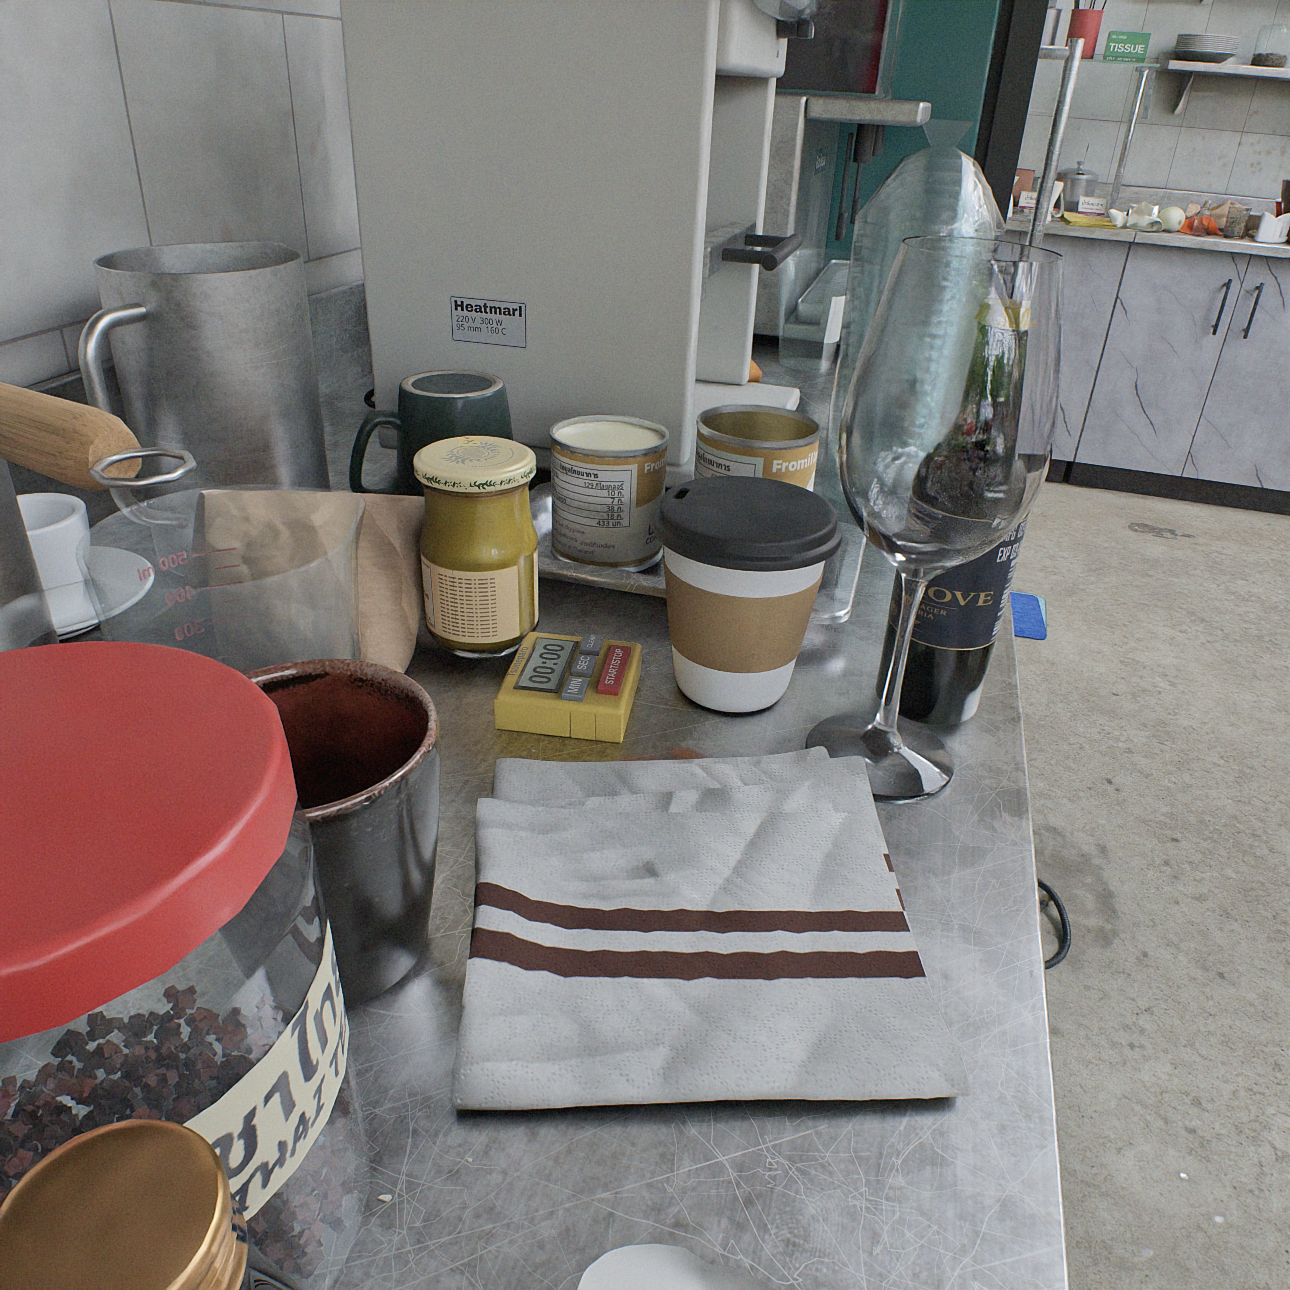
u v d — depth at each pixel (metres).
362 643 0.479
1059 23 3.190
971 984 0.344
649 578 0.571
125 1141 0.134
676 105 0.590
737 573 0.433
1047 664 2.293
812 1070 0.299
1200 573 2.787
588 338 0.677
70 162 0.619
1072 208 3.301
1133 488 3.333
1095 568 2.782
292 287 0.538
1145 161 3.313
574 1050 0.303
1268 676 2.289
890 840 0.409
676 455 0.701
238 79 0.753
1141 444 3.202
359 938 0.300
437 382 0.649
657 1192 0.274
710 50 0.573
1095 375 3.149
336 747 0.348
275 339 0.535
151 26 0.660
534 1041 0.305
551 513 0.620
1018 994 0.341
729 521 0.439
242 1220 0.139
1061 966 1.489
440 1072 0.304
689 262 0.634
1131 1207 1.157
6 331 0.598
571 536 0.603
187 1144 0.135
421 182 0.655
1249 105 3.151
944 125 1.397
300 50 0.818
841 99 1.028
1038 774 1.916
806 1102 0.301
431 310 0.699
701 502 0.457
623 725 0.460
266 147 0.801
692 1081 0.293
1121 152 3.116
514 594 0.500
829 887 0.377
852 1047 0.308
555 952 0.341
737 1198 0.273
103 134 0.640
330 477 0.743
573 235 0.645
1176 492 3.300
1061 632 2.435
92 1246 0.122
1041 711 2.115
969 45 1.341
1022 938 0.364
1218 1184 1.184
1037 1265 0.259
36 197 0.600
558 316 0.675
